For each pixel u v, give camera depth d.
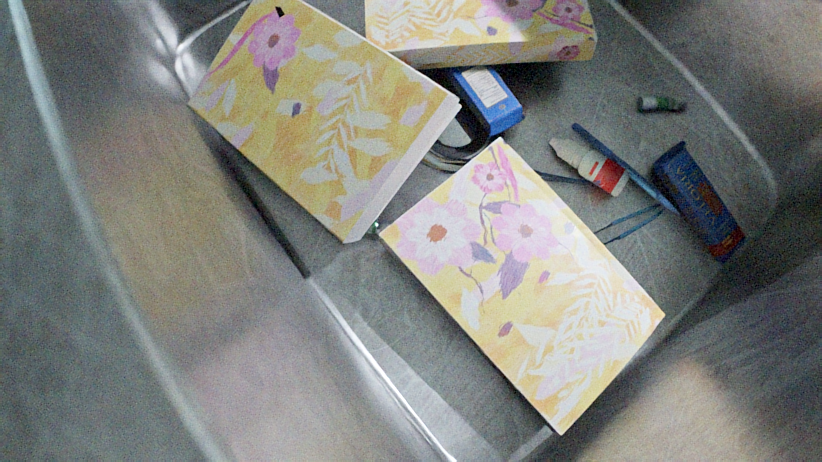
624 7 0.454
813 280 0.245
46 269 0.092
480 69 0.395
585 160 0.384
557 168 0.406
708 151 0.416
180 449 0.083
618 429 0.288
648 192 0.385
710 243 0.379
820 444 0.139
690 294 0.378
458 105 0.349
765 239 0.367
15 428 0.082
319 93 0.337
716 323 0.312
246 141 0.356
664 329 0.369
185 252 0.145
